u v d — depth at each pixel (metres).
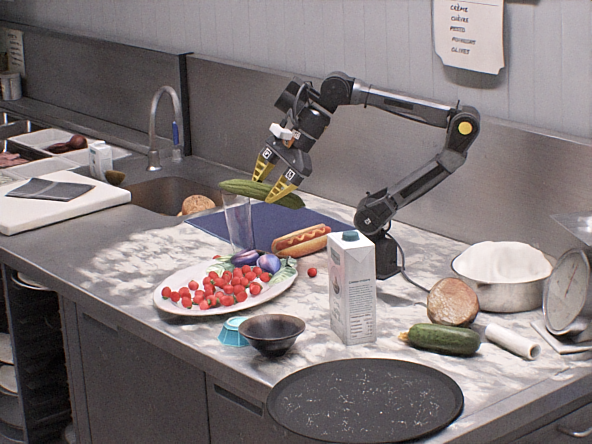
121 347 2.743
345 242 2.402
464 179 2.903
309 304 2.642
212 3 3.586
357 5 3.117
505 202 2.818
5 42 4.553
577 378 2.247
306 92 2.679
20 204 3.284
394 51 3.054
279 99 2.692
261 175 2.764
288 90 2.690
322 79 3.276
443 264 2.825
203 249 2.986
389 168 3.095
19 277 3.053
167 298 2.629
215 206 3.433
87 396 2.934
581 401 2.338
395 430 2.099
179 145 3.771
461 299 2.467
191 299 2.668
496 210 2.846
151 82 3.834
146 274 2.846
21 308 3.193
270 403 2.201
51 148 3.938
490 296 2.531
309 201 3.298
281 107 2.703
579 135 2.665
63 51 4.222
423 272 2.784
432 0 2.913
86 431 2.986
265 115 3.434
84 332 2.867
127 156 3.791
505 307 2.535
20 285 3.153
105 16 4.058
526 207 2.771
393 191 2.729
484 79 2.845
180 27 3.738
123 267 2.894
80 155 3.860
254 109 3.467
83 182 3.447
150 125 3.593
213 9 3.589
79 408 2.985
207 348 2.452
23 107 4.357
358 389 2.253
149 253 2.976
